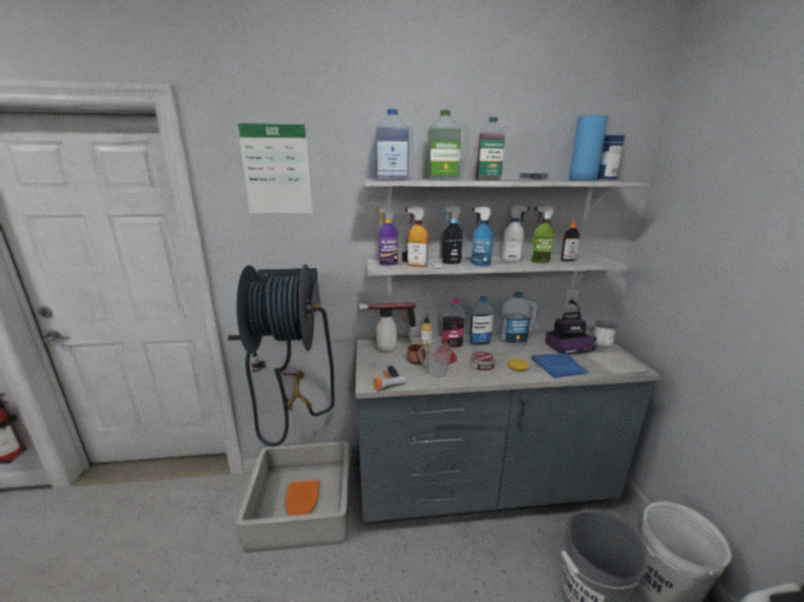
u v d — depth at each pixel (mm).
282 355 2076
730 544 1581
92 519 2011
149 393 2237
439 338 2098
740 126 1482
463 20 1611
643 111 1829
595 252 2067
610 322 2025
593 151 1681
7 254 1858
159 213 1891
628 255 2096
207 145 1670
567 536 1575
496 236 1971
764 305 1415
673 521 1720
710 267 1631
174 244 1952
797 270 1303
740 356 1512
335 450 2296
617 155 1760
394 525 1990
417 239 1743
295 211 1810
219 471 2322
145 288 2017
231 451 2252
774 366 1387
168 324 2100
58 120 1705
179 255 1974
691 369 1743
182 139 1651
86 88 1533
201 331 1974
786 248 1335
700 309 1686
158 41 1519
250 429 2223
